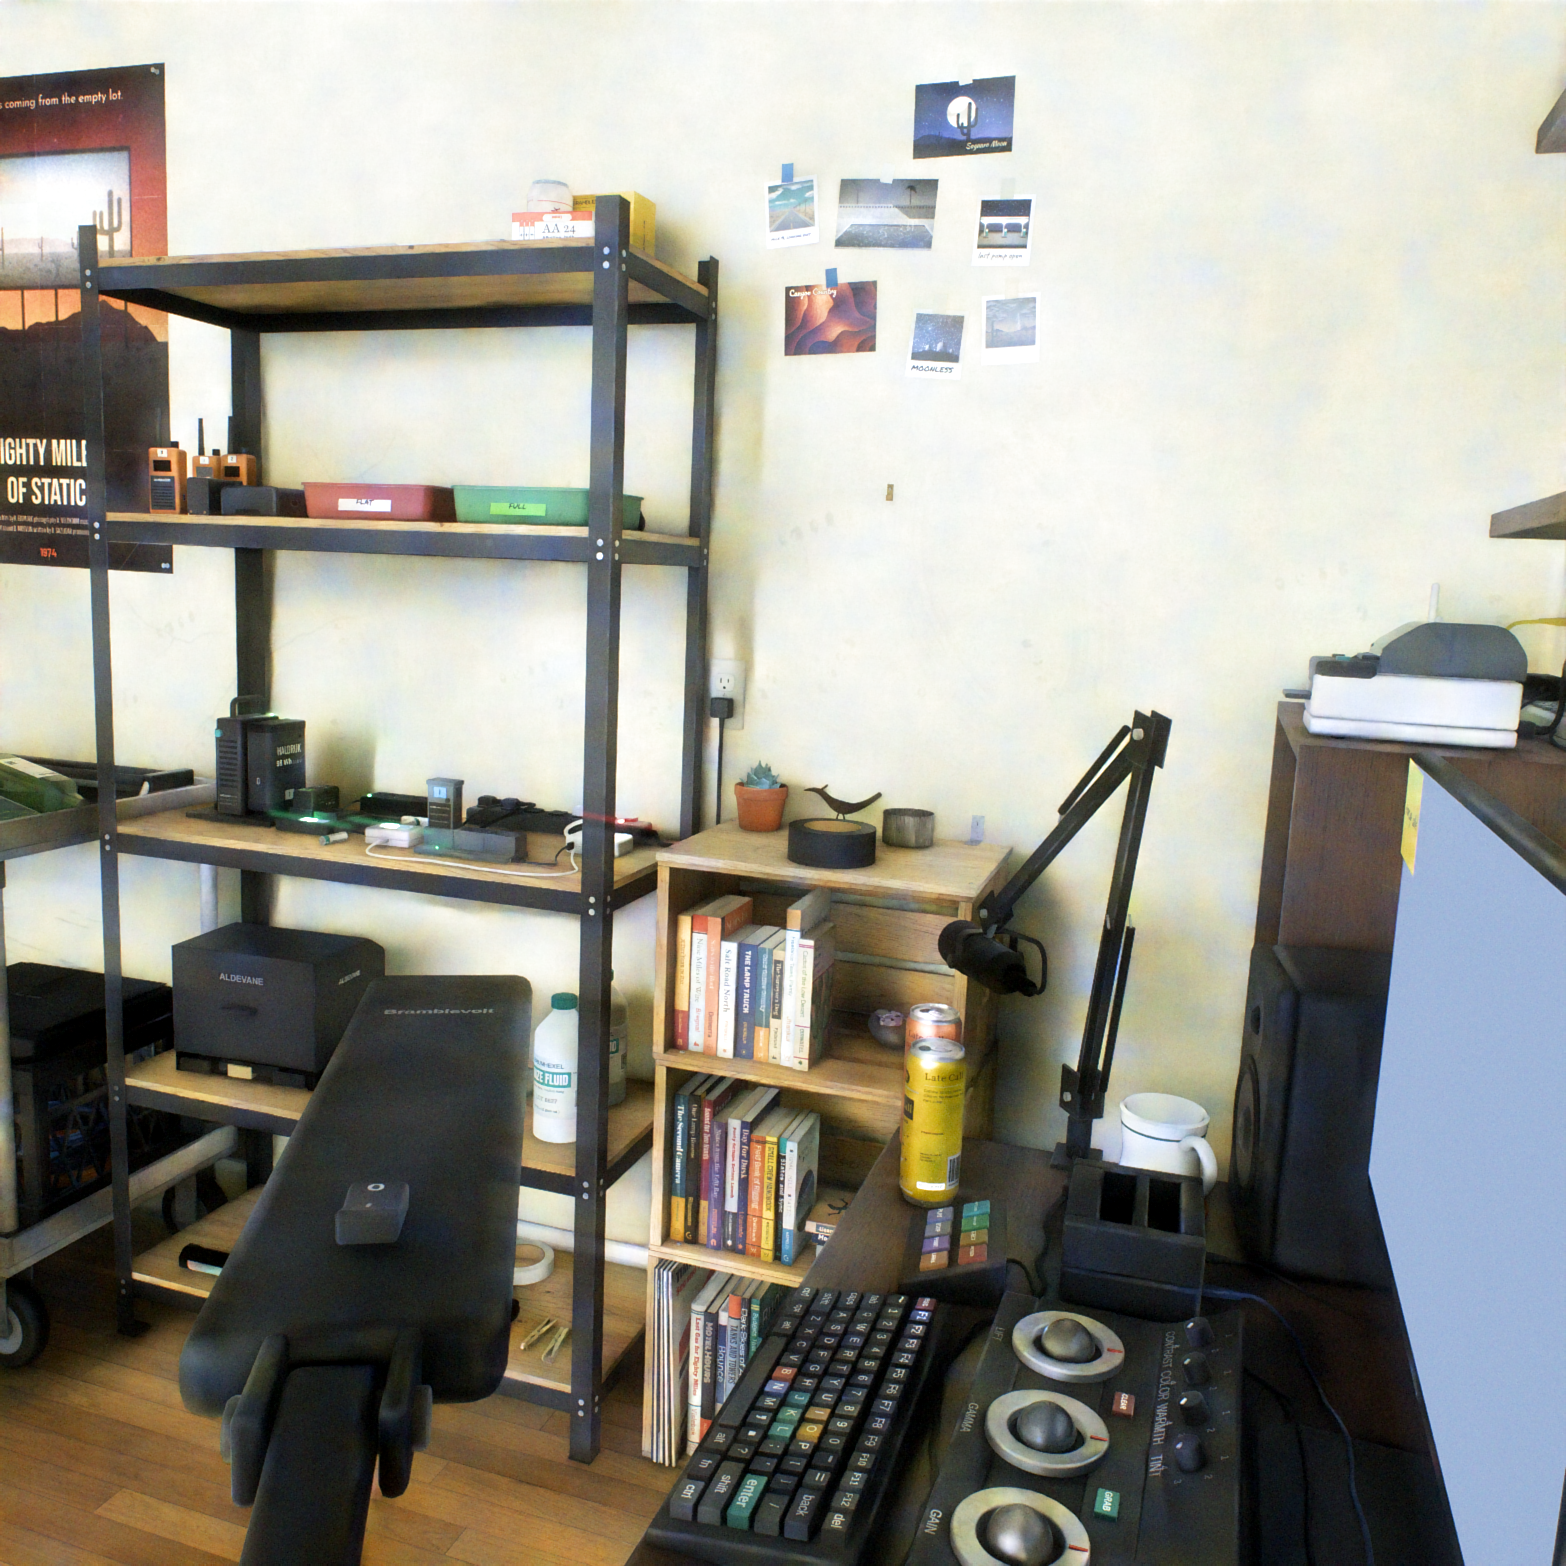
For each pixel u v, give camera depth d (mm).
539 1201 2419
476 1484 1946
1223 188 1834
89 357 2032
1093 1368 960
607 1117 1947
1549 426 1745
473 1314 235
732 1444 894
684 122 2069
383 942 2456
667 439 2147
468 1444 2033
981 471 1991
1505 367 1753
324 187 2291
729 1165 1946
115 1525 1832
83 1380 2149
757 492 2109
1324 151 1788
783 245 2043
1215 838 1951
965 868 1854
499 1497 1920
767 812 2047
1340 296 1805
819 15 1981
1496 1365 614
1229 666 1913
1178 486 1904
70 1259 2513
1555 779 1247
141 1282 2253
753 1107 1974
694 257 2093
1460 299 1759
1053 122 1895
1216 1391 920
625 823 2173
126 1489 1903
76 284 2483
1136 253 1882
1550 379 1738
